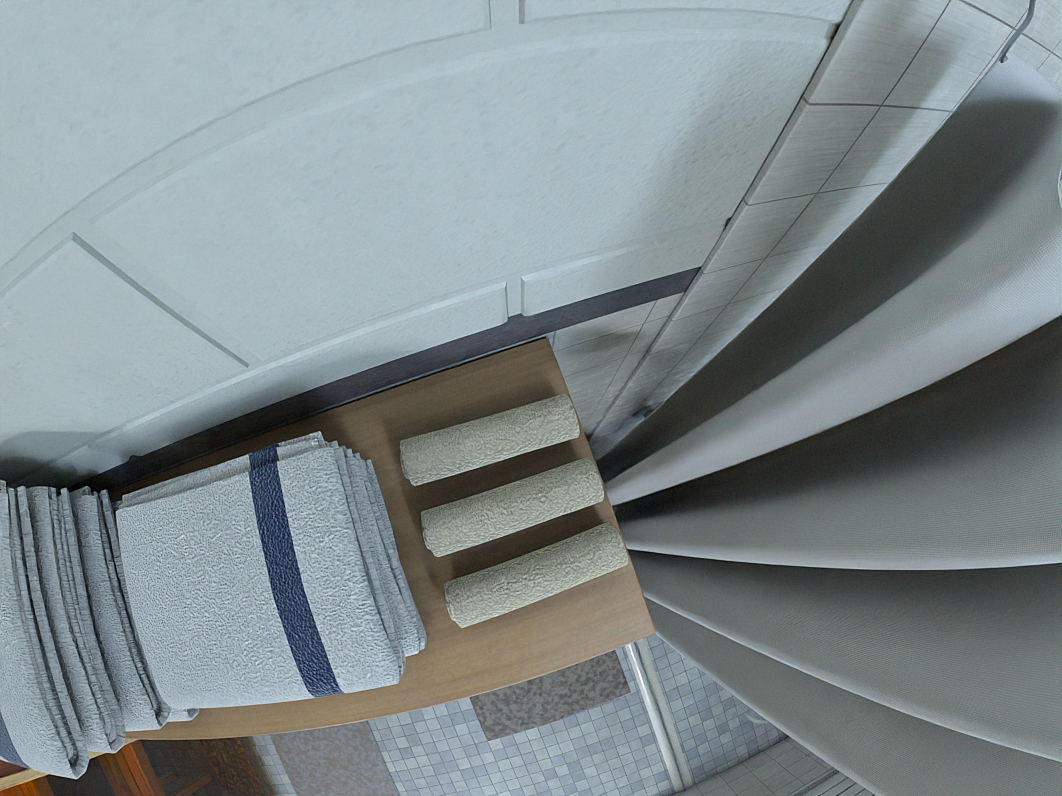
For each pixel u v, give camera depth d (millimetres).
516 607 384
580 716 1685
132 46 93
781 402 292
